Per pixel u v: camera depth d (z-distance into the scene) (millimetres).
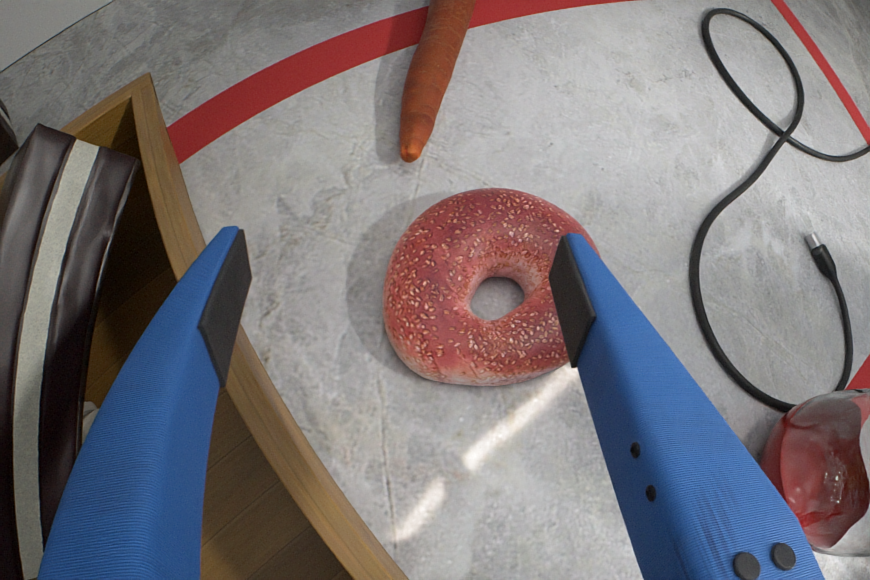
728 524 70
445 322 155
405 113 144
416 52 139
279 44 106
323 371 144
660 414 76
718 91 269
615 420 80
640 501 75
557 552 202
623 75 223
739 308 272
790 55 325
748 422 272
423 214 149
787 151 309
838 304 333
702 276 255
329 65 126
